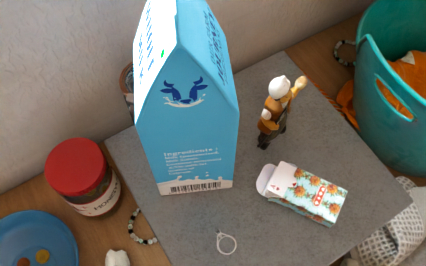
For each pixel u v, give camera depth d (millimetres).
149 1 280
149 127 295
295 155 456
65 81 519
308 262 397
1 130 520
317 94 497
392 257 521
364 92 559
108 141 464
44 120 556
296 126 474
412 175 636
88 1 439
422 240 552
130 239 597
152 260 582
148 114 280
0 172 589
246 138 466
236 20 623
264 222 418
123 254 566
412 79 691
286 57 525
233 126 311
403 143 538
